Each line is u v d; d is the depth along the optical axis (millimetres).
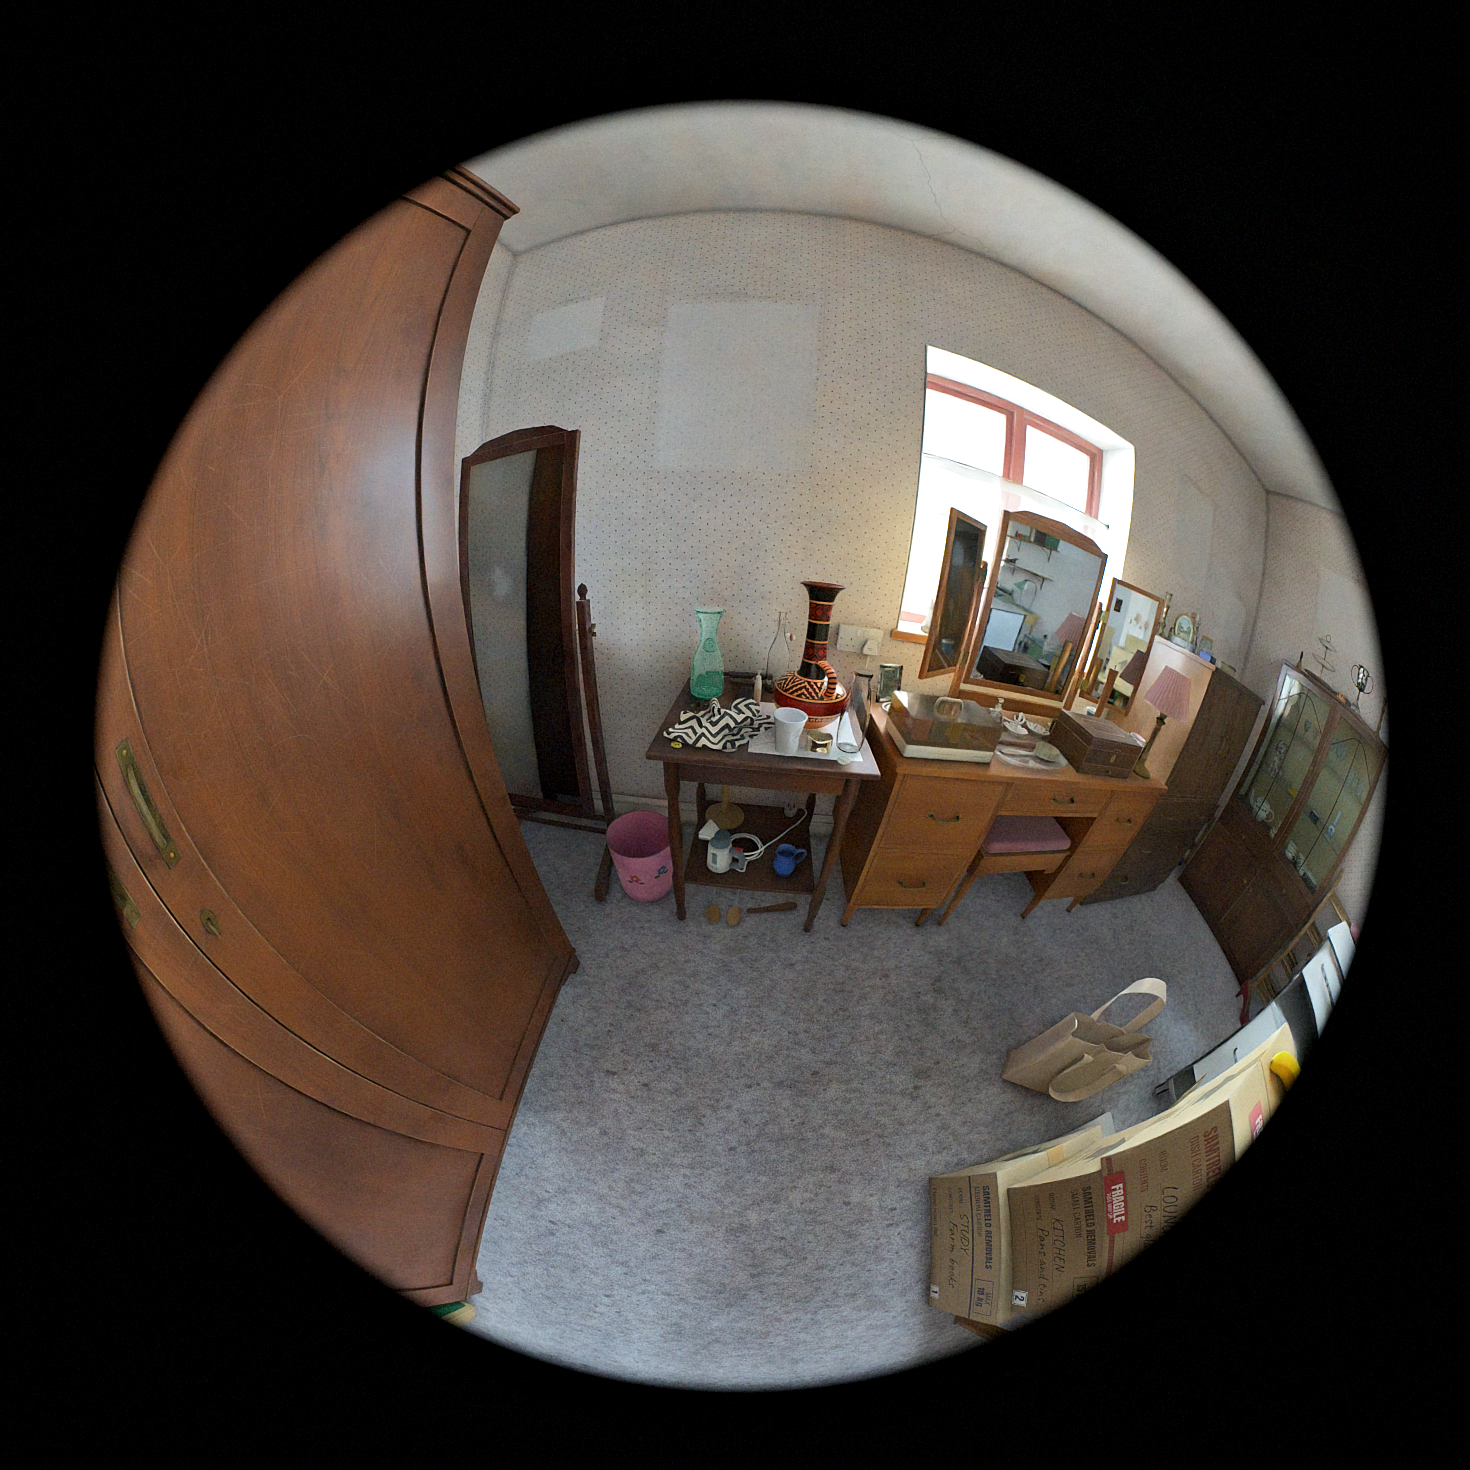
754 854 1290
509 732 1181
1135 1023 461
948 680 1278
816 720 928
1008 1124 550
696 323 715
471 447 870
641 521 1090
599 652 1335
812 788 923
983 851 1030
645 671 1363
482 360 690
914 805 930
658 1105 698
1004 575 958
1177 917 1013
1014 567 937
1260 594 642
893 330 668
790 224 427
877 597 1161
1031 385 664
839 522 1050
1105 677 1014
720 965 1110
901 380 771
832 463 955
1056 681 1120
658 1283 224
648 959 1105
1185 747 780
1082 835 971
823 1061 832
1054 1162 268
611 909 1261
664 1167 543
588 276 564
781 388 837
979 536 883
